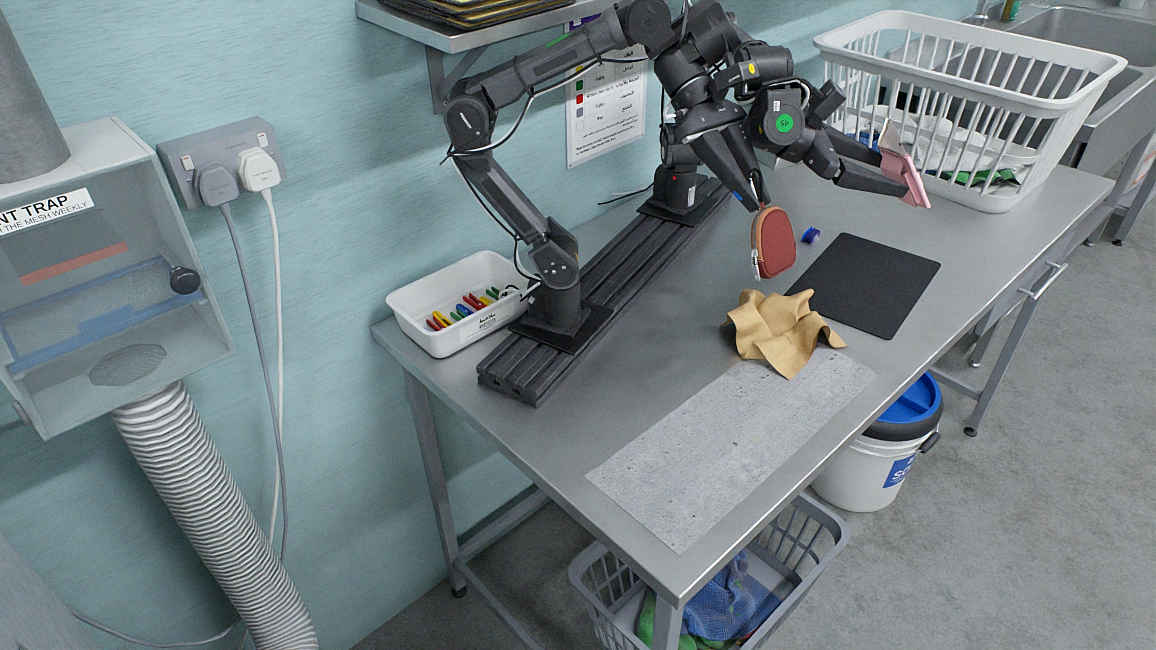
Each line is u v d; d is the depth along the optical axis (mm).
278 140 1059
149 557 1236
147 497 1180
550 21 1001
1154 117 2557
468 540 1802
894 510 2054
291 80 1032
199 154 947
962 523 2017
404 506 1647
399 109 1173
